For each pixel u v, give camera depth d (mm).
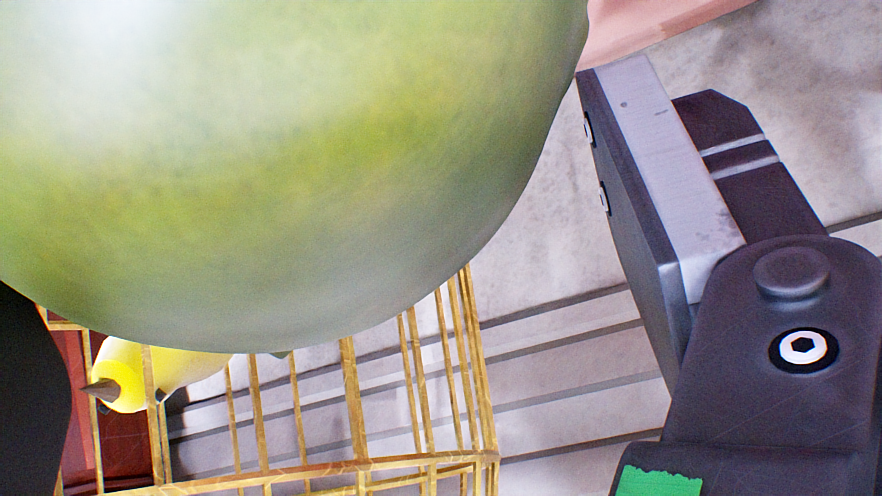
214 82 78
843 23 456
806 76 465
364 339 606
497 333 538
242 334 102
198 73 78
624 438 485
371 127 82
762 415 80
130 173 80
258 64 78
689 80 496
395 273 100
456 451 319
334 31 79
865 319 84
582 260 526
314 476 289
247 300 93
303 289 94
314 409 611
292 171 82
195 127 79
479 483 329
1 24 77
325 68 79
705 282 97
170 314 95
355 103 81
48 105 78
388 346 595
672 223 100
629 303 496
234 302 93
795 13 469
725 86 486
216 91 78
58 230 84
